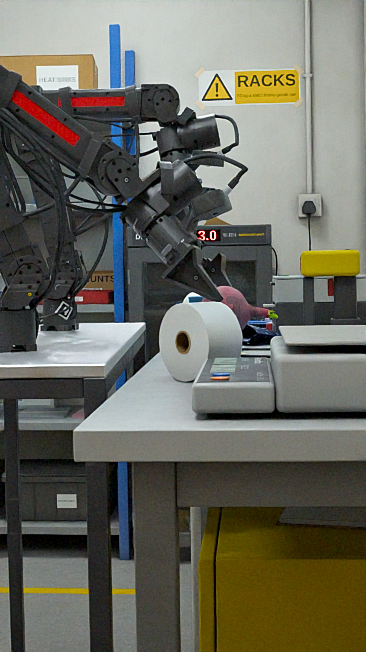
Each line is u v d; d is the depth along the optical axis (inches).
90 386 45.73
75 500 140.47
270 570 42.57
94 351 52.74
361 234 150.16
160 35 150.69
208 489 36.00
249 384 36.33
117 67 133.45
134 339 66.43
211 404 36.41
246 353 63.70
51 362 46.86
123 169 53.73
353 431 34.11
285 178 150.53
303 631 42.62
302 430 34.25
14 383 45.84
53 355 50.67
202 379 37.48
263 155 150.58
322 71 149.20
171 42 150.63
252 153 150.69
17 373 45.76
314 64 149.23
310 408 36.18
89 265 153.52
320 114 149.59
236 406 36.34
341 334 39.63
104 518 46.07
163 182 54.57
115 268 135.02
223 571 42.73
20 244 53.03
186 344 49.45
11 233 52.88
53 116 53.12
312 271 67.52
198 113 150.94
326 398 36.08
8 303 52.51
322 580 42.43
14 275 52.98
